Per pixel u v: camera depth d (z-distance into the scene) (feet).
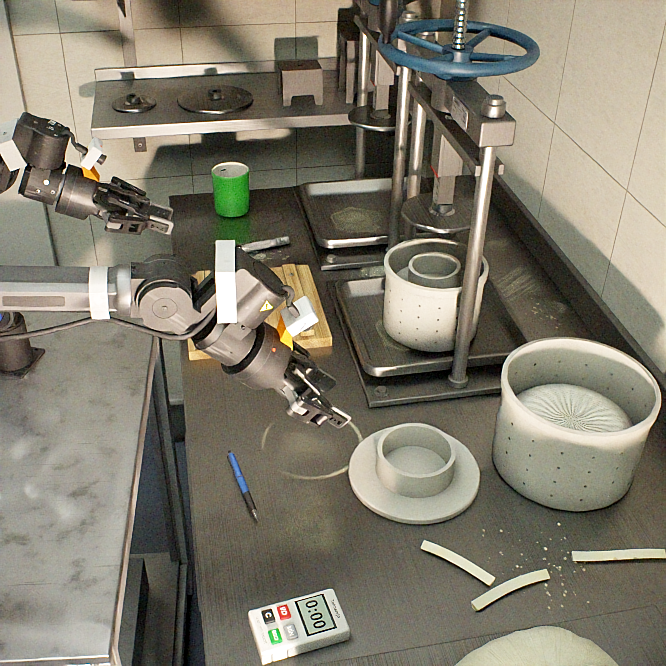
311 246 5.544
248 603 3.253
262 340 3.082
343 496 3.727
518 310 4.971
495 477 3.840
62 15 6.469
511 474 3.748
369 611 3.234
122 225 4.046
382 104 5.300
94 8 6.487
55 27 6.510
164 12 6.611
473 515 3.648
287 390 3.183
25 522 3.679
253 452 3.944
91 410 4.303
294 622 3.105
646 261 4.272
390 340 4.621
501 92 5.922
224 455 3.923
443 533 3.562
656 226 4.147
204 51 6.854
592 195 4.767
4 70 6.452
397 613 3.229
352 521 3.608
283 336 3.133
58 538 3.611
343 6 6.863
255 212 5.924
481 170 3.618
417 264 4.603
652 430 4.121
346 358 4.555
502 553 3.479
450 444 3.777
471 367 4.447
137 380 4.511
